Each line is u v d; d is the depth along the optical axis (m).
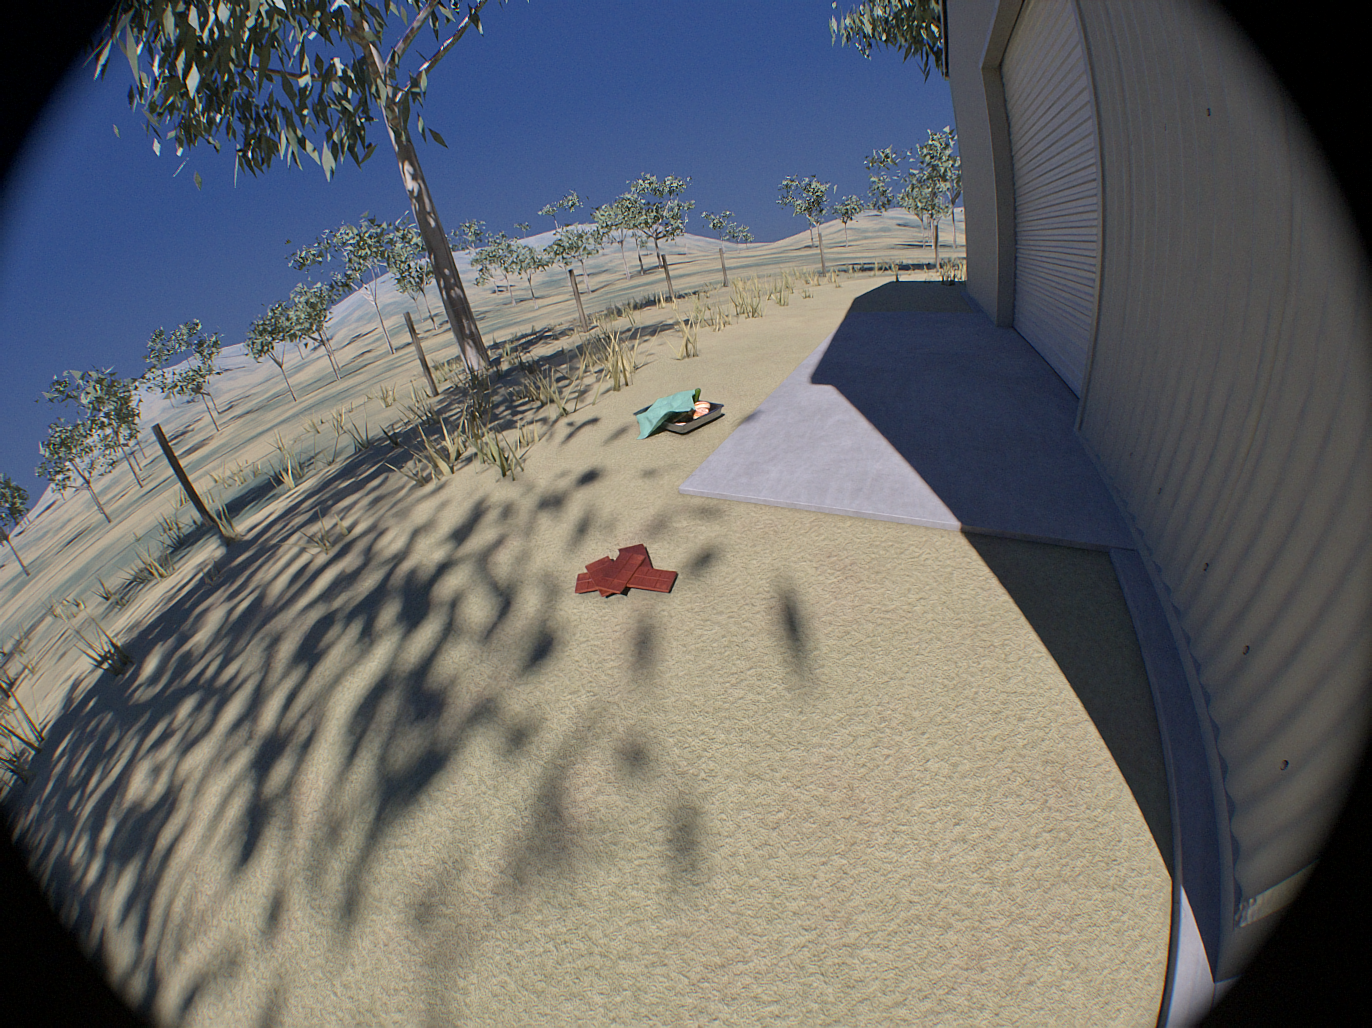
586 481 1.765
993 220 2.603
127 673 1.065
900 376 2.111
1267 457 0.292
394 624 1.161
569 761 0.711
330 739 0.789
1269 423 0.287
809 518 1.227
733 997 0.337
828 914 0.410
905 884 0.413
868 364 2.394
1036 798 0.438
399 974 0.357
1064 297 1.611
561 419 2.668
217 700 0.915
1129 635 0.585
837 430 1.659
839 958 0.353
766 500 1.331
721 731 0.717
